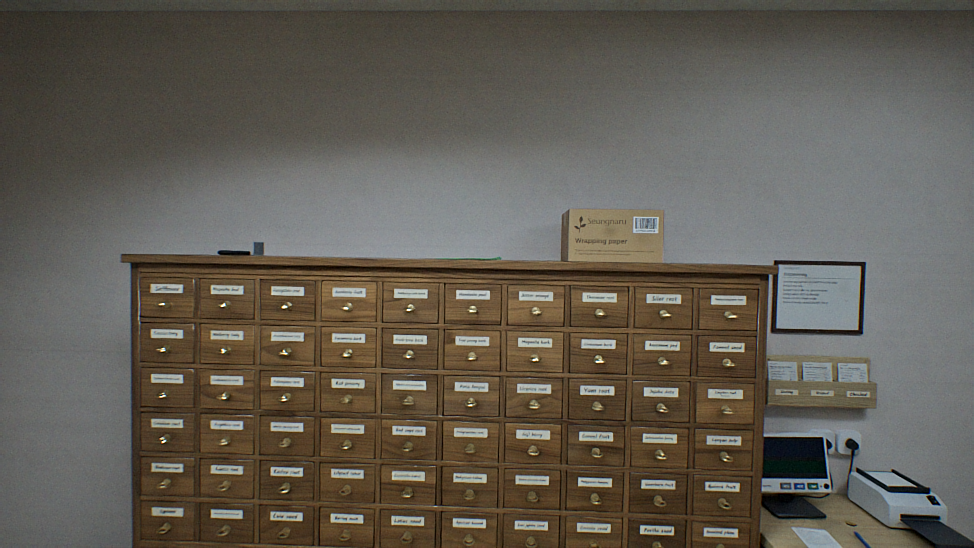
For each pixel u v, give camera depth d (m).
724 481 1.600
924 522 1.659
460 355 1.620
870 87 1.890
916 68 1.882
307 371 1.646
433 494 1.638
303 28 1.965
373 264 1.598
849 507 1.835
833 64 1.893
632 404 1.604
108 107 2.004
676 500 1.608
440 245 1.971
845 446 1.915
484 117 1.949
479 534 1.636
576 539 1.624
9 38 2.011
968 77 1.876
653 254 1.642
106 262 2.025
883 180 1.899
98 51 1.998
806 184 1.910
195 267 1.639
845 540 1.618
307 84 1.971
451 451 1.631
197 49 1.983
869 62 1.888
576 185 1.943
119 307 2.028
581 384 1.608
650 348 1.595
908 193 1.897
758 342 1.581
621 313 1.596
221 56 1.980
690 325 1.589
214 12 1.976
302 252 1.993
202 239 2.007
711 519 1.605
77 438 2.053
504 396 1.618
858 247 1.910
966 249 1.896
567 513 1.622
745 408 1.590
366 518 1.649
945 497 1.928
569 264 1.574
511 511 1.629
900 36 1.880
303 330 1.637
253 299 1.640
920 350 1.914
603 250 1.651
